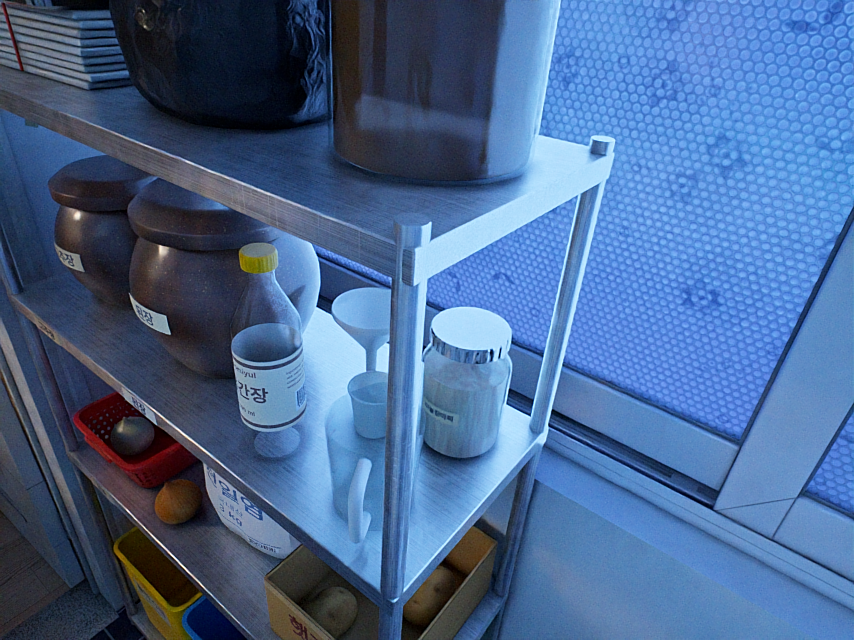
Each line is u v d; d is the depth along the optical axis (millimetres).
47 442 1101
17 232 900
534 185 425
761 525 659
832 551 620
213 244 611
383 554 472
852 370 539
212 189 417
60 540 1342
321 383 744
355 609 796
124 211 786
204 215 609
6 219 882
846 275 513
